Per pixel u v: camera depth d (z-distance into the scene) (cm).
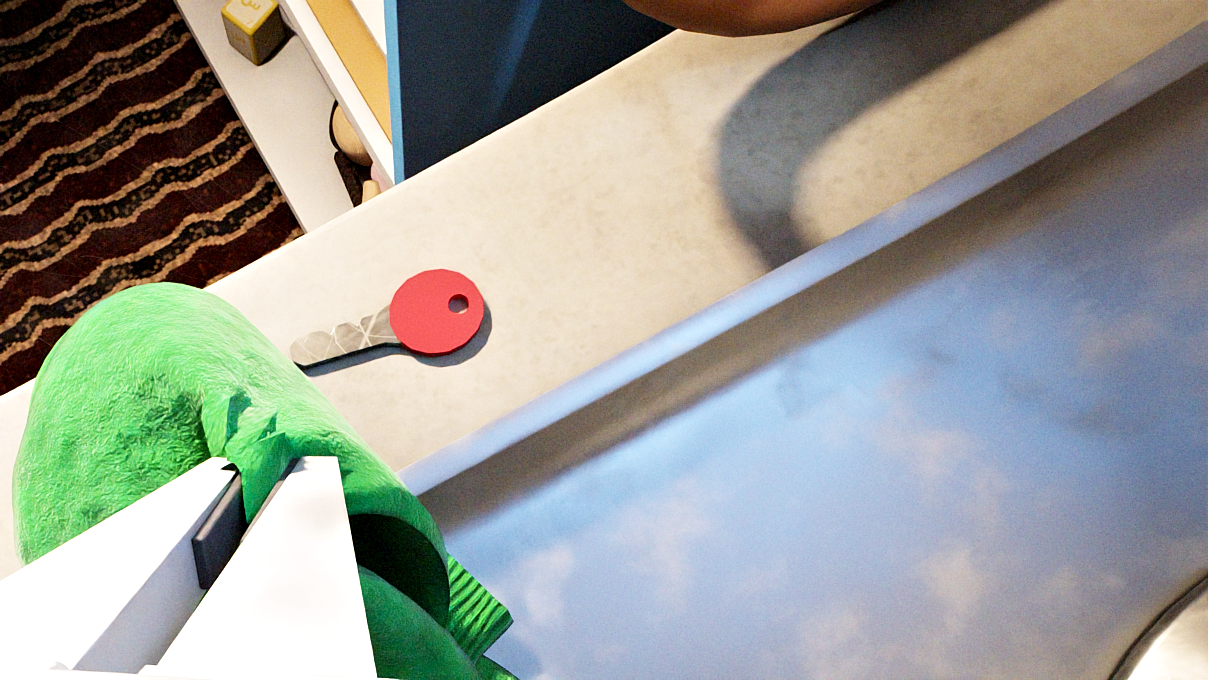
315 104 90.5
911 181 24.6
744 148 25.2
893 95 25.0
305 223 88.5
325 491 15.1
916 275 23.6
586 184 25.5
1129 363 23.0
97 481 18.2
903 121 24.9
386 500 17.2
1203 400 22.7
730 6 23.6
